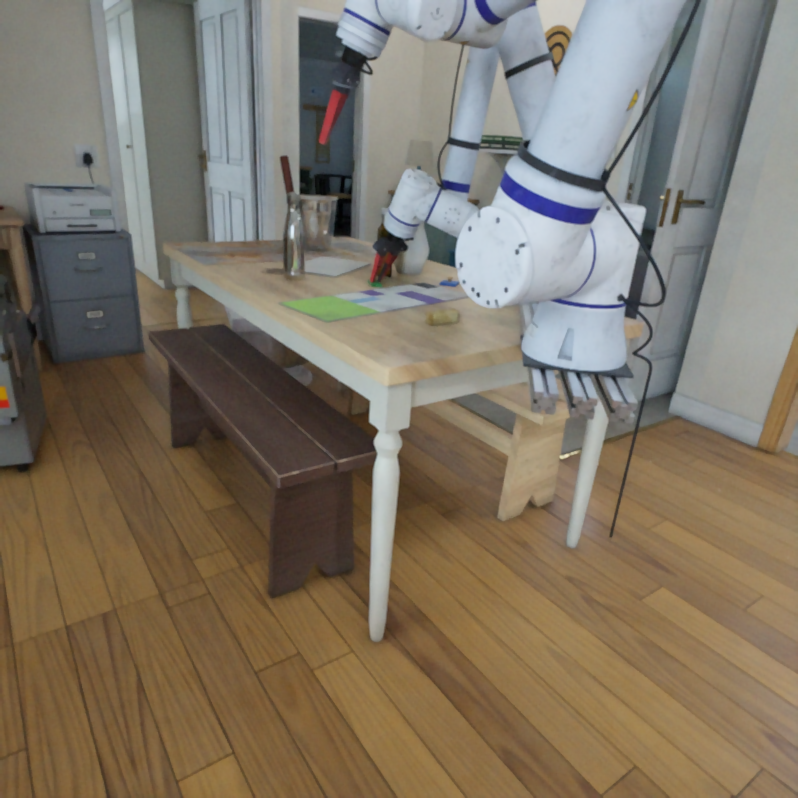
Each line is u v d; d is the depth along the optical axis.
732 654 1.549
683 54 6.258
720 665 1.512
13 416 1.986
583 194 0.853
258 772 1.183
